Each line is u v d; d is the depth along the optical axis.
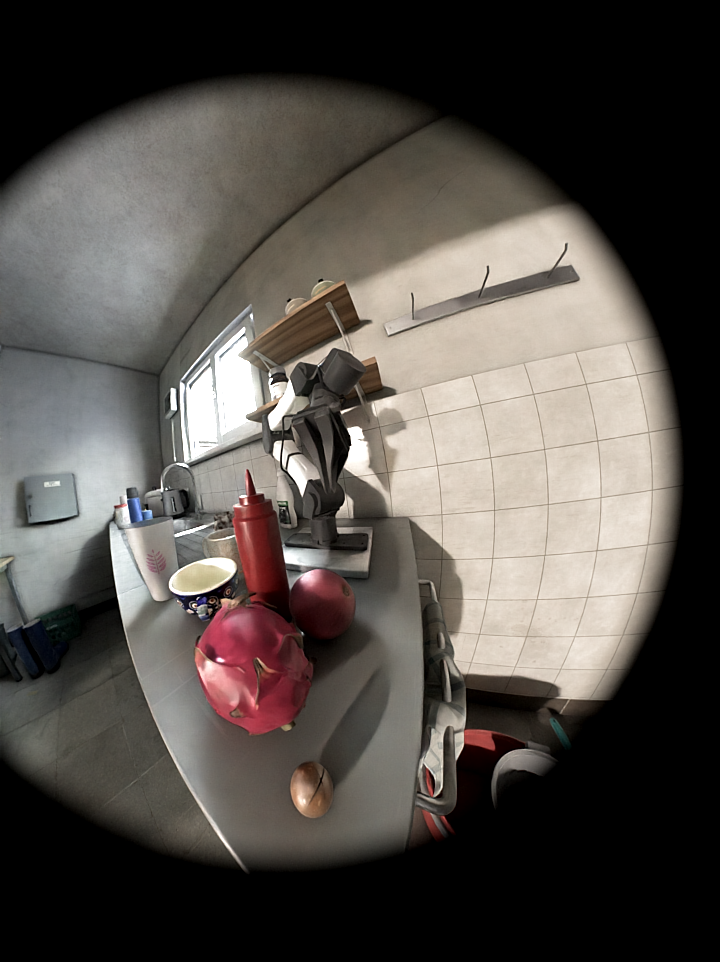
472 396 0.328
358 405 0.538
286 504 0.589
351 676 0.103
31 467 0.811
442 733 0.065
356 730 0.061
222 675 0.073
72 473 1.029
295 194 0.438
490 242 0.185
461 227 0.213
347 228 0.422
